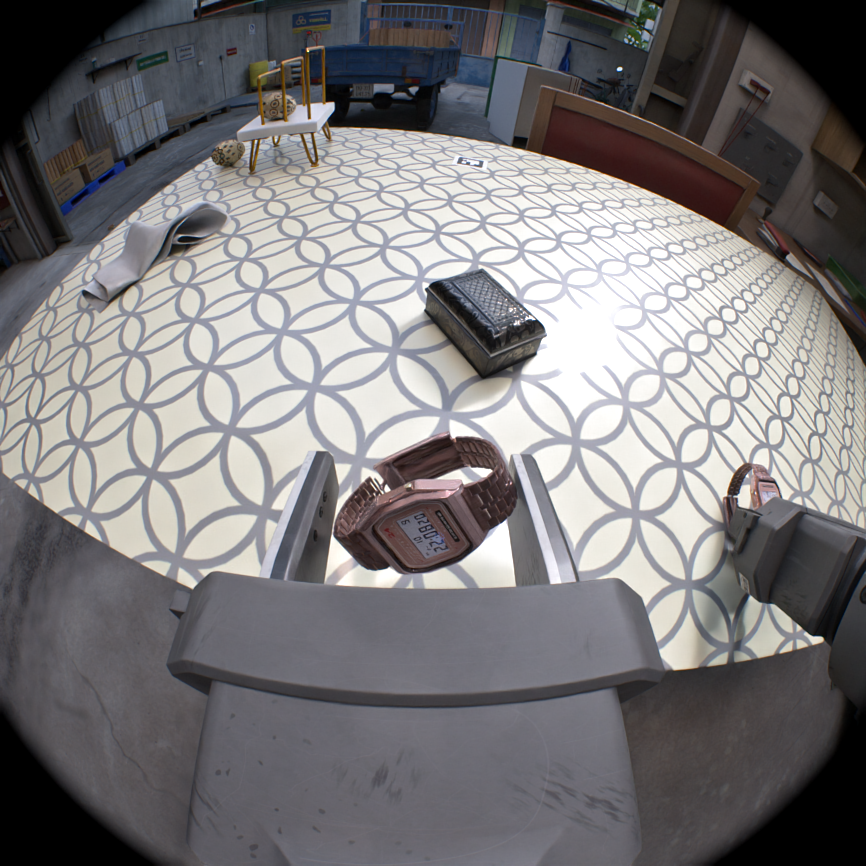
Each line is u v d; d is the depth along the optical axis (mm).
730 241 532
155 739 565
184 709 639
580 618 65
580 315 311
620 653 58
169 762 538
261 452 215
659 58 690
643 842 486
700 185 619
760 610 182
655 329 318
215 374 241
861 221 665
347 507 136
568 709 52
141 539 175
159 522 183
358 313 283
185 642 56
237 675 52
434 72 2224
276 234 340
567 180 510
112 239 344
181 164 2401
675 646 172
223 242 331
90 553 795
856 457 277
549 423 246
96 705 558
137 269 296
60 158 1835
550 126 623
